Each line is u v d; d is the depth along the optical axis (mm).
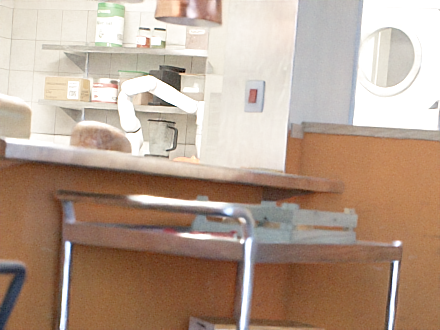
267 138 3641
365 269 3658
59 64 8231
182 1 3266
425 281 3583
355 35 3965
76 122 8113
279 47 3612
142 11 7953
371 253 3025
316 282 3724
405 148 3591
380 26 4943
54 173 2733
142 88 7204
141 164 2675
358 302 3671
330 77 3846
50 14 8244
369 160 3638
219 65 4204
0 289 2622
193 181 3230
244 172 3061
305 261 2725
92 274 2896
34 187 2680
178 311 3239
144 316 3104
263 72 3637
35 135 8335
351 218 3154
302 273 3742
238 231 2911
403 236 3605
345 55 3919
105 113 8100
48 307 2769
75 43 8173
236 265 3473
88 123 3217
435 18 4852
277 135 3627
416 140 3576
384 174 3621
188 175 2842
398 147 3600
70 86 7941
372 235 3644
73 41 8179
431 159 3560
